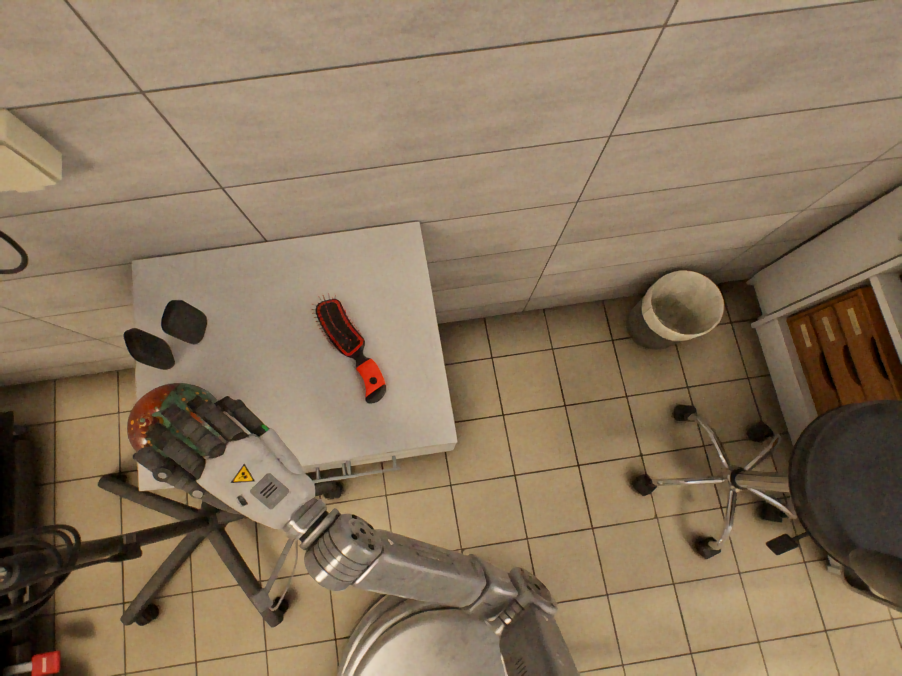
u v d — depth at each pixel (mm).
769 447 1444
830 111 796
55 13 455
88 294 1045
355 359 869
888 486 887
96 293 1046
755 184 1010
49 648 1462
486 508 1549
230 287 910
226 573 1507
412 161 759
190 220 826
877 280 1191
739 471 1397
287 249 926
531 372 1643
